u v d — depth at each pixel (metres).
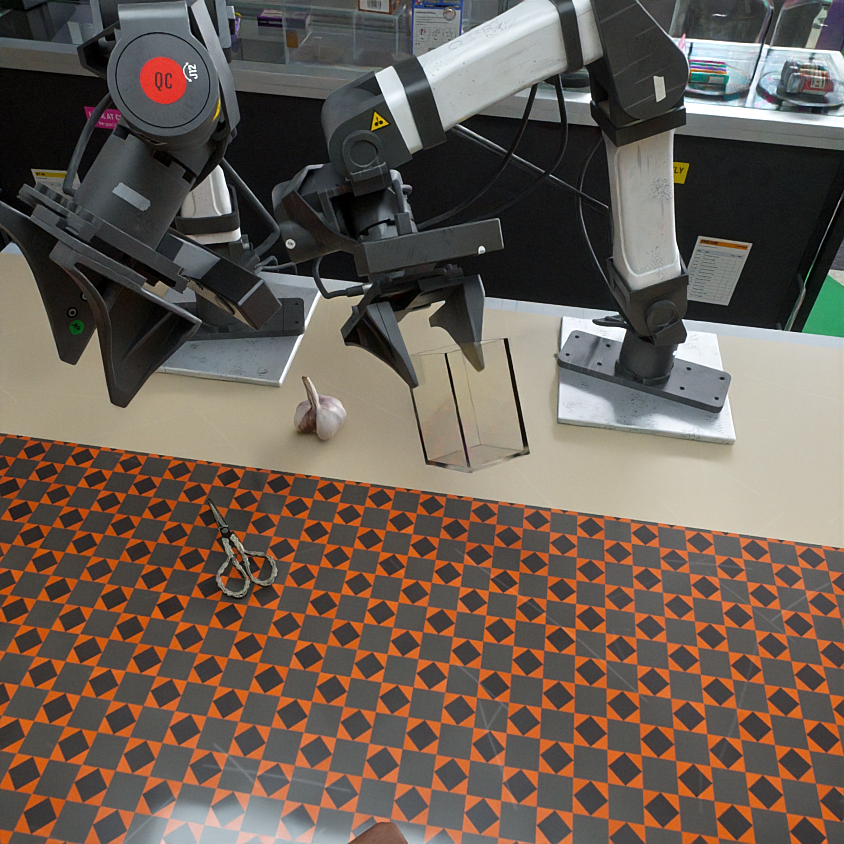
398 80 0.670
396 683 0.681
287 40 1.464
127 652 0.694
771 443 0.909
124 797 0.606
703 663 0.703
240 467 0.856
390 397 0.946
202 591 0.741
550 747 0.644
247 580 0.747
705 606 0.746
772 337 1.059
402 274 0.723
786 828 0.605
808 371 1.005
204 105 0.433
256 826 0.594
